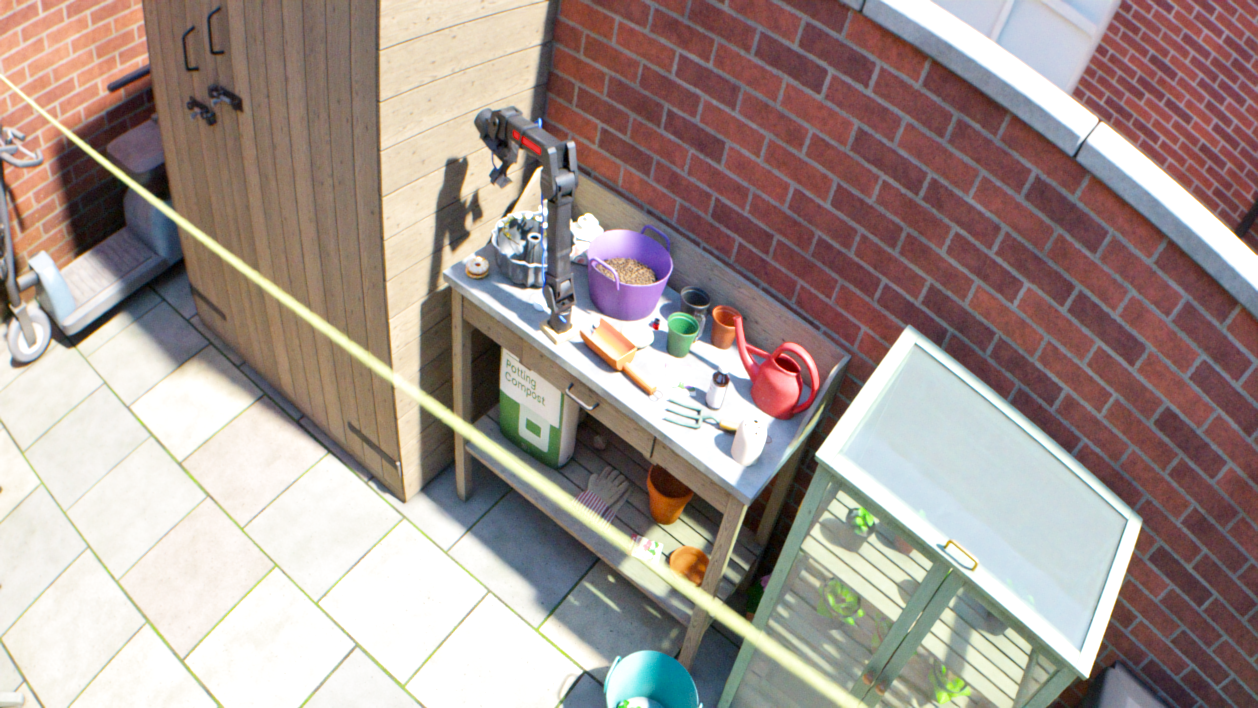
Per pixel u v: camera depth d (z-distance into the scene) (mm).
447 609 2418
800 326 2071
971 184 1623
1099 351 1733
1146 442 1817
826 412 2211
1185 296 1539
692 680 2392
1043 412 1916
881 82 1555
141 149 2075
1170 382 1686
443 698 2284
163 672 1933
